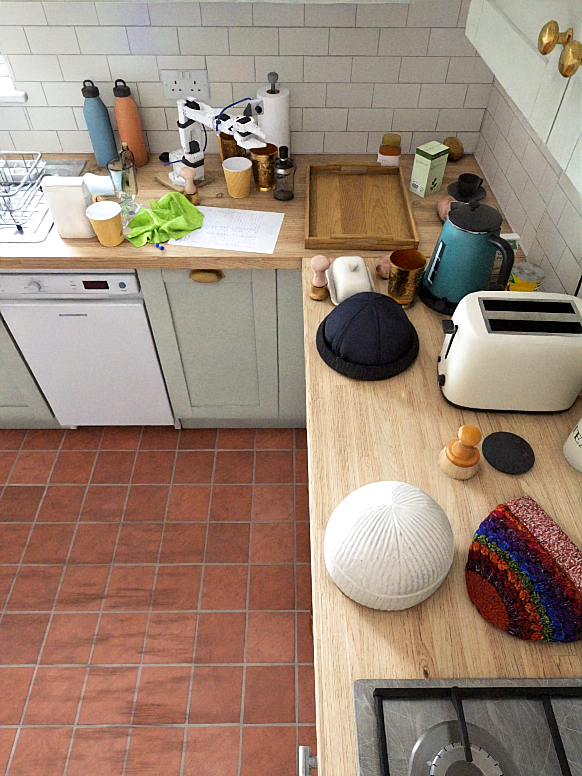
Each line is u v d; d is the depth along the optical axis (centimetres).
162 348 174.2
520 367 97.5
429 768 67.9
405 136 179.8
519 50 75.0
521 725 71.4
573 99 60.8
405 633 79.6
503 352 95.3
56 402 194.7
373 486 82.6
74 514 192.2
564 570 83.4
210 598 172.6
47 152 182.7
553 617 77.2
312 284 130.3
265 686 155.8
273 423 215.6
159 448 211.5
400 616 81.3
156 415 200.9
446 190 167.7
